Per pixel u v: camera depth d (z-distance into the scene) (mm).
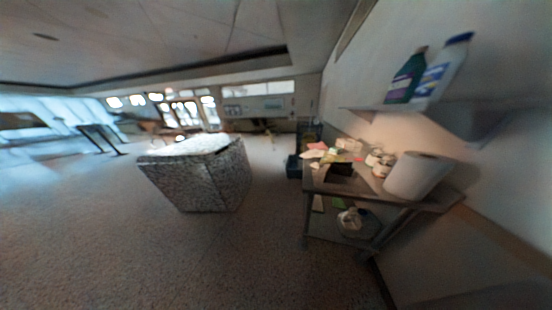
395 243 553
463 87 351
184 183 917
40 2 1464
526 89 251
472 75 334
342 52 1584
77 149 3639
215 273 715
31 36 2056
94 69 3592
